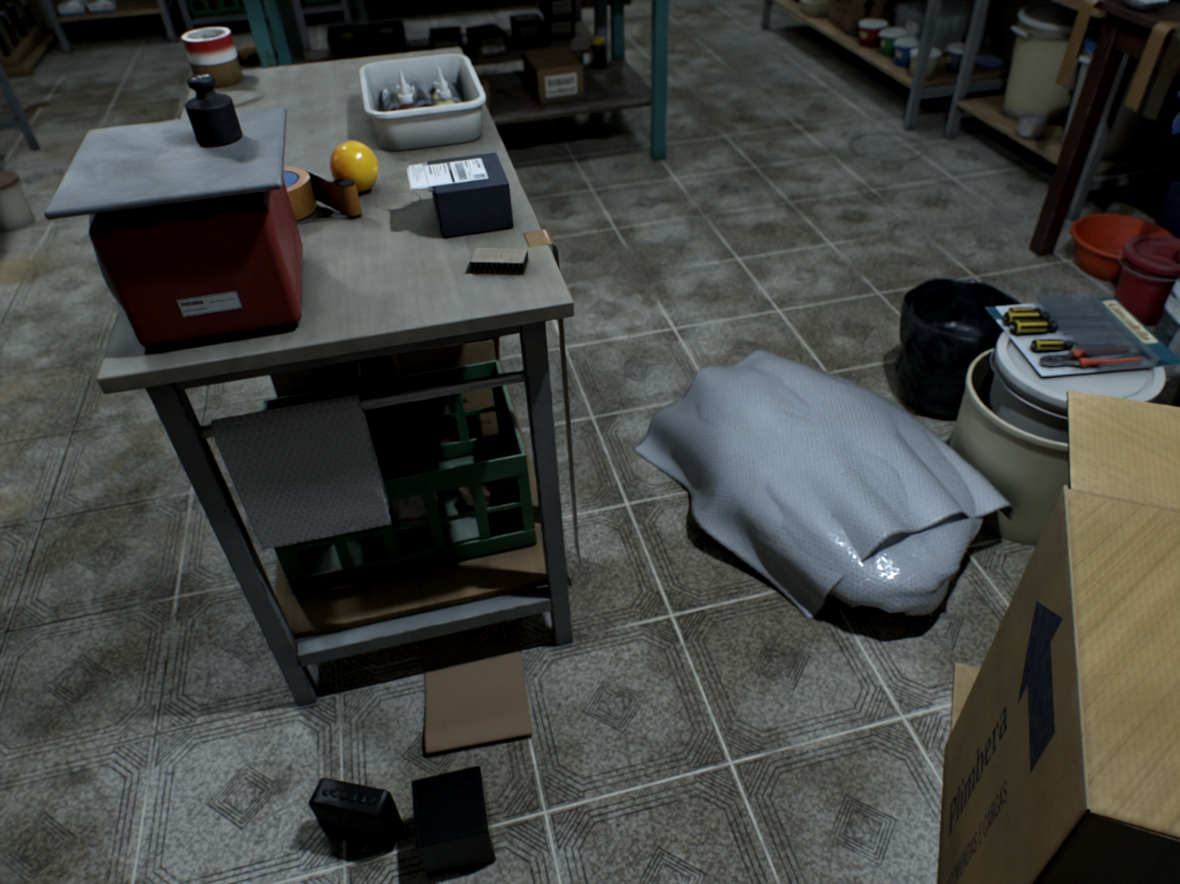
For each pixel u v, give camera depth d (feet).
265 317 3.537
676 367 7.780
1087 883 2.741
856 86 13.135
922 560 5.335
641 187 10.662
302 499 4.202
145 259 3.262
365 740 5.062
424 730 5.100
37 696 5.361
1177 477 3.513
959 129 11.741
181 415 3.740
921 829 4.567
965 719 4.489
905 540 5.383
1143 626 2.988
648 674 5.344
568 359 7.929
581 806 4.719
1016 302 6.809
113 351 3.555
